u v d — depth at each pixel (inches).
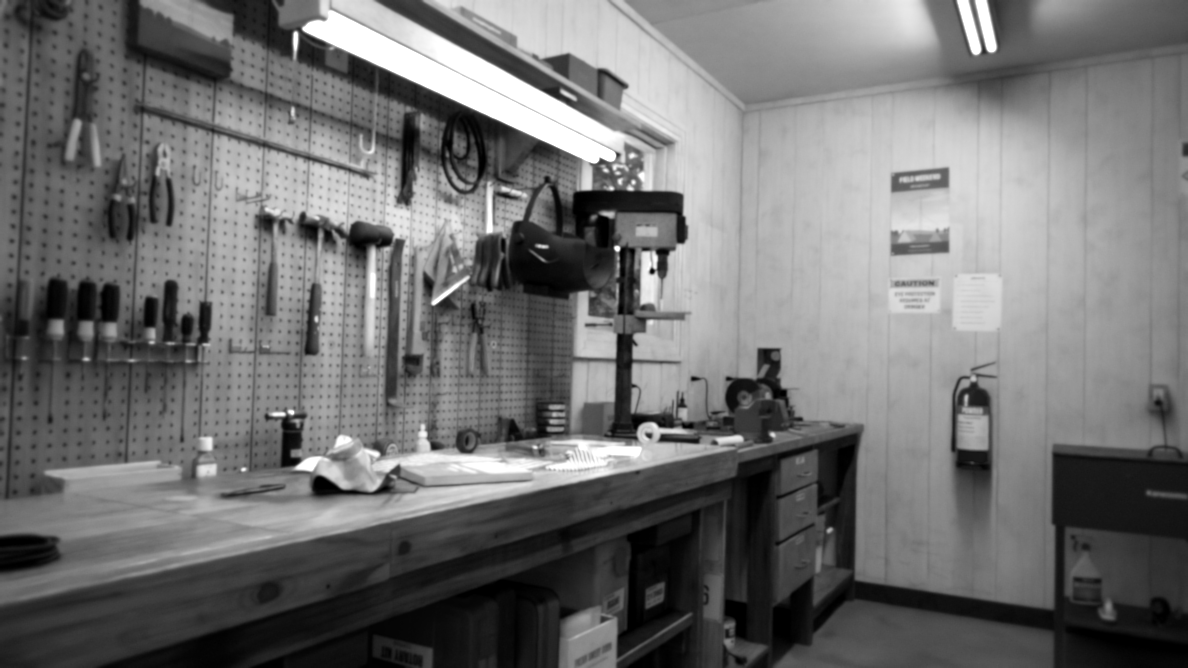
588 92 101.92
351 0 64.06
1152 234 144.16
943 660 131.74
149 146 63.83
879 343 166.11
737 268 180.56
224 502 52.58
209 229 68.35
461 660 59.91
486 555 57.45
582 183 121.34
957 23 136.98
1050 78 153.01
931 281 161.66
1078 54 148.61
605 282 101.32
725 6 133.03
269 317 73.56
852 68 158.55
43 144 57.24
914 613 157.23
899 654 133.98
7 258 55.35
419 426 90.73
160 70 64.56
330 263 79.59
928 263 162.17
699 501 90.77
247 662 40.71
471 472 64.51
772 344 177.07
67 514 47.30
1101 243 147.86
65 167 58.50
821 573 160.69
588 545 69.72
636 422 125.50
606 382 129.80
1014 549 152.61
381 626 63.58
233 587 39.23
